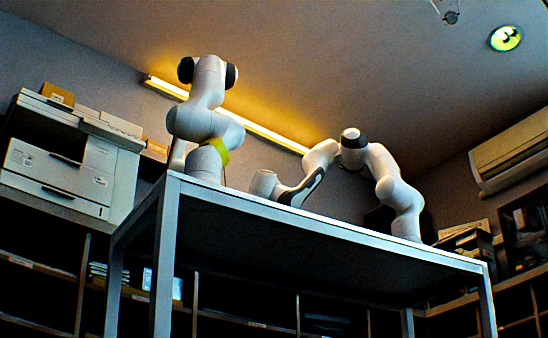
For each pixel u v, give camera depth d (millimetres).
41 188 1593
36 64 2446
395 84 3019
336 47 2771
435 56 2815
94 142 1832
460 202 3462
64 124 1777
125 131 1949
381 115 3266
